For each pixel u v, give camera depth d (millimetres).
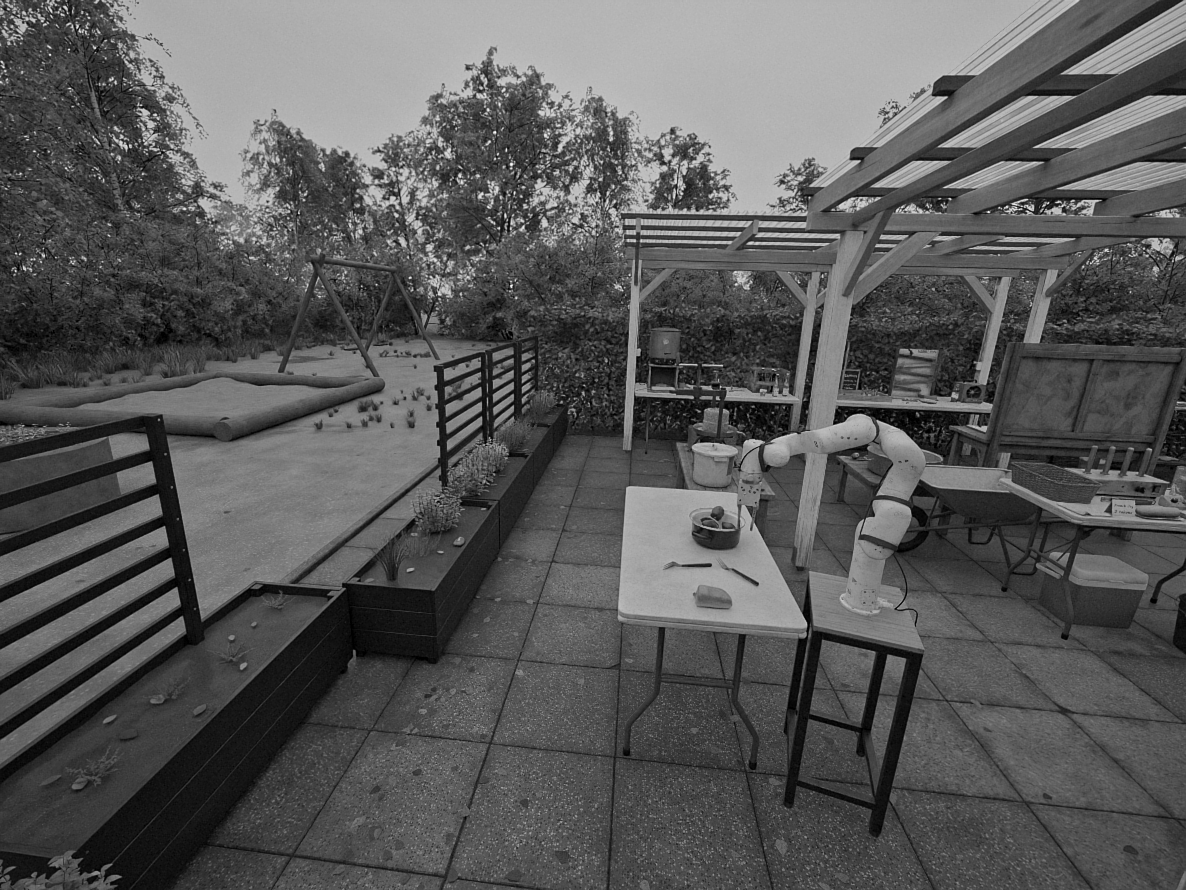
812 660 1666
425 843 1672
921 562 3661
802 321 6304
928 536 4092
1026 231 2814
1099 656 2704
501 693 2320
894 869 1639
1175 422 6176
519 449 4797
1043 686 2472
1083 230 2785
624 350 6631
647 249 5472
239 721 1731
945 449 6345
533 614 2916
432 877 1575
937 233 2861
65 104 14392
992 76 1504
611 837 1715
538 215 23878
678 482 4859
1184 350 3751
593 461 5751
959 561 3693
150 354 12494
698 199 24312
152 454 1811
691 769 1969
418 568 2638
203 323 14017
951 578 3452
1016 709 2321
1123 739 2174
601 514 4319
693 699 2320
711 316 6630
